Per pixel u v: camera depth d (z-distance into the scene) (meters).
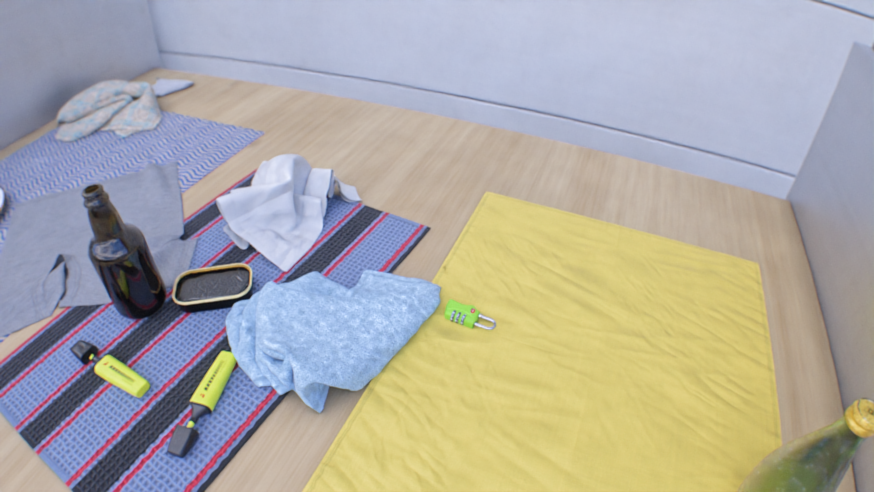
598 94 1.317
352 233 0.745
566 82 1.333
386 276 0.671
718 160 1.285
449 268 0.696
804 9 0.978
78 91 1.110
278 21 1.557
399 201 0.818
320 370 0.499
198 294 0.611
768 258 0.734
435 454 0.483
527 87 1.386
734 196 0.871
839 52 0.994
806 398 0.529
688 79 1.195
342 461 0.472
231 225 0.678
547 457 0.481
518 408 0.526
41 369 0.523
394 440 0.493
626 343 0.598
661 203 0.841
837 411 0.512
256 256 0.699
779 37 1.040
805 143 1.154
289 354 0.494
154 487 0.431
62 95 1.069
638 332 0.612
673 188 0.881
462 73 1.436
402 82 1.529
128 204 0.788
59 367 0.528
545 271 0.697
